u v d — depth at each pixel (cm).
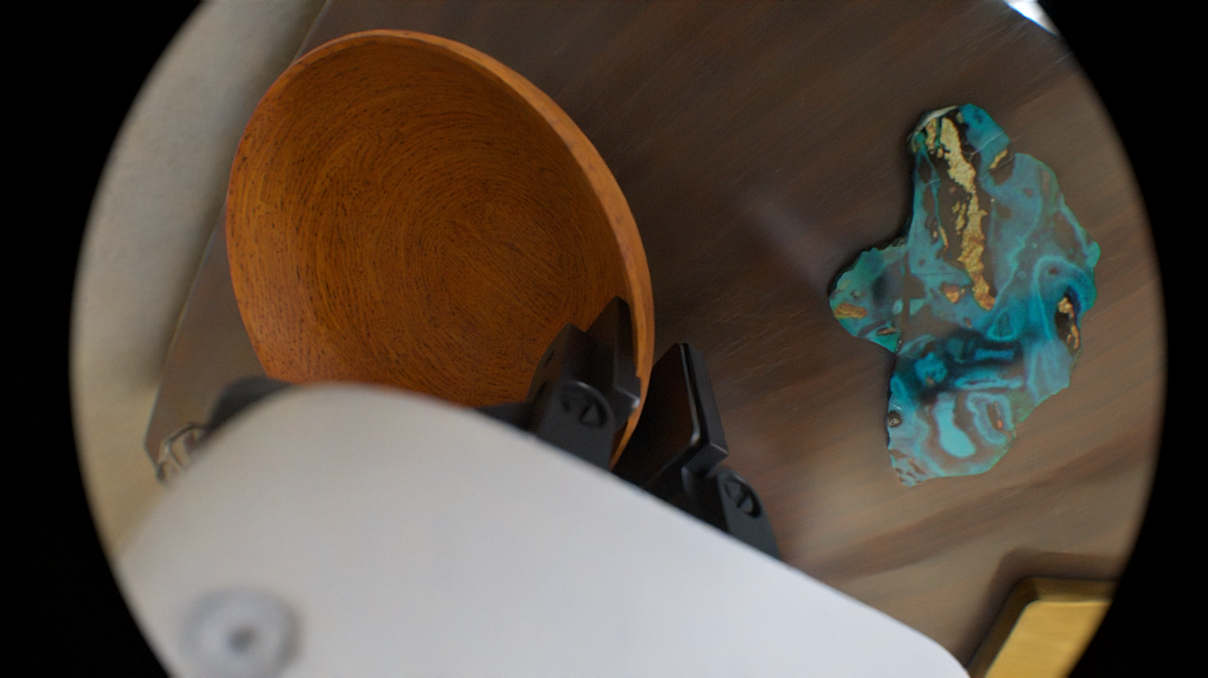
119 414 33.8
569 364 9.3
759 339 13.6
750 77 11.1
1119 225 9.4
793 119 11.2
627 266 8.3
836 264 12.2
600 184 8.0
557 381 7.6
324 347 14.4
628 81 12.0
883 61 10.0
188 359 24.6
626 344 9.6
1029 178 9.4
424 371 15.7
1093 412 11.2
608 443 7.2
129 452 41.3
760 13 10.5
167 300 27.6
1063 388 11.3
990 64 9.3
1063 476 12.1
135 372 31.2
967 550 14.0
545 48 12.3
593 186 8.0
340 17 13.7
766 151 11.7
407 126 11.8
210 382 24.6
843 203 11.5
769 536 8.2
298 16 17.5
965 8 9.0
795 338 13.3
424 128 11.9
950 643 15.5
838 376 13.3
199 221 24.1
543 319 14.8
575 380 7.9
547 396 7.3
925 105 10.1
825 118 10.9
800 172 11.6
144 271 23.5
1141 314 9.9
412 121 11.7
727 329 13.8
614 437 10.3
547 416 6.8
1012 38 8.8
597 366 9.5
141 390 34.1
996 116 9.6
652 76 11.8
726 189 12.3
